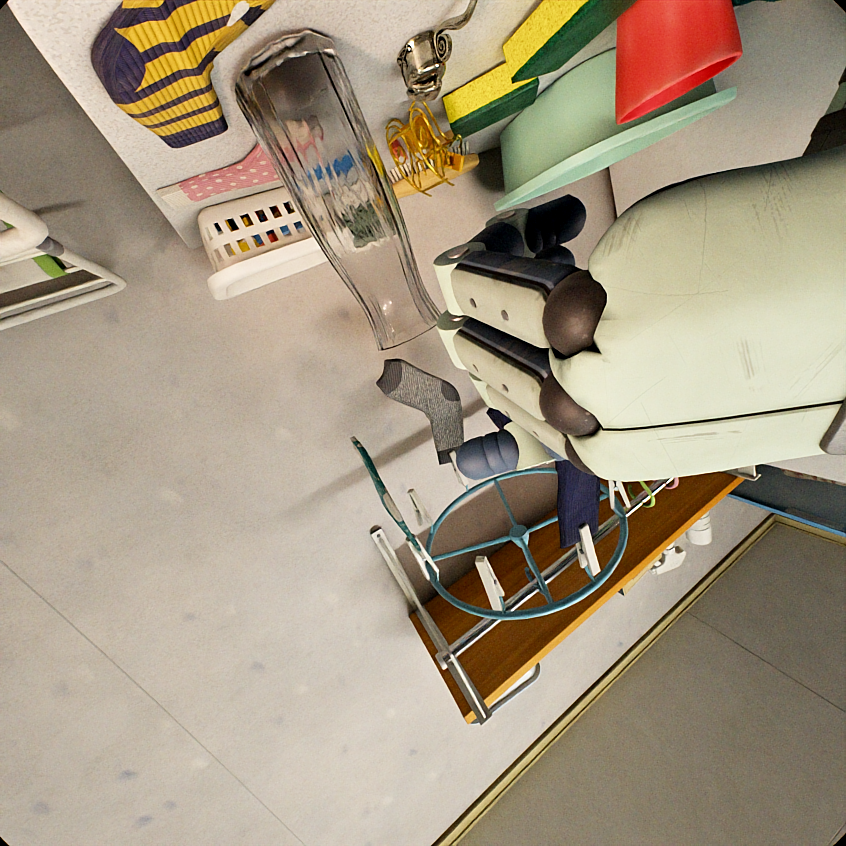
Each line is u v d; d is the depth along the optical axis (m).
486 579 0.410
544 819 1.031
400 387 0.602
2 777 0.590
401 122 0.412
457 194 0.711
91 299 0.499
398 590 0.831
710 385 0.053
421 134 0.387
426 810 1.006
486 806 1.089
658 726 1.108
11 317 0.470
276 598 0.717
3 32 0.443
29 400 0.516
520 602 0.588
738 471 0.839
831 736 0.970
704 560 1.374
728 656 1.192
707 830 0.913
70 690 0.605
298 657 0.760
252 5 0.203
